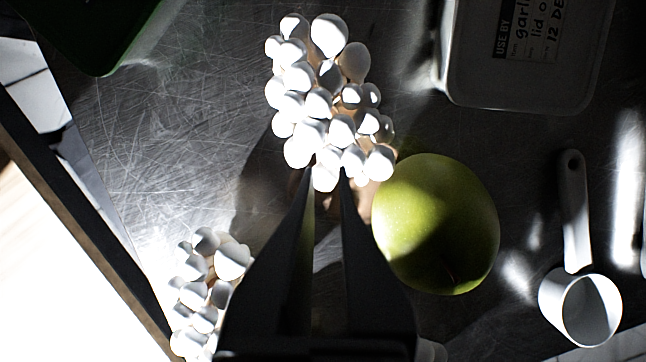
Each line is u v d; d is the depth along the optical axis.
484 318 0.331
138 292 0.376
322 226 0.302
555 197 0.307
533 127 0.292
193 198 0.291
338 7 0.264
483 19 0.215
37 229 0.329
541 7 0.215
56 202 0.334
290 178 0.291
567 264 0.296
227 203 0.293
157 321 0.380
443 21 0.253
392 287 0.109
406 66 0.276
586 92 0.226
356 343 0.096
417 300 0.323
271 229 0.301
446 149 0.292
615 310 0.296
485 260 0.212
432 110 0.285
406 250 0.214
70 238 0.333
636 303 0.335
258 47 0.267
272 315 0.105
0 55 1.070
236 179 0.289
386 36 0.270
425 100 0.283
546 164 0.300
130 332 0.358
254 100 0.276
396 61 0.275
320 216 0.300
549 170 0.301
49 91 1.099
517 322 0.333
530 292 0.327
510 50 0.220
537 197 0.306
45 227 0.329
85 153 0.999
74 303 0.348
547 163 0.300
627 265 0.326
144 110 0.274
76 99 0.269
